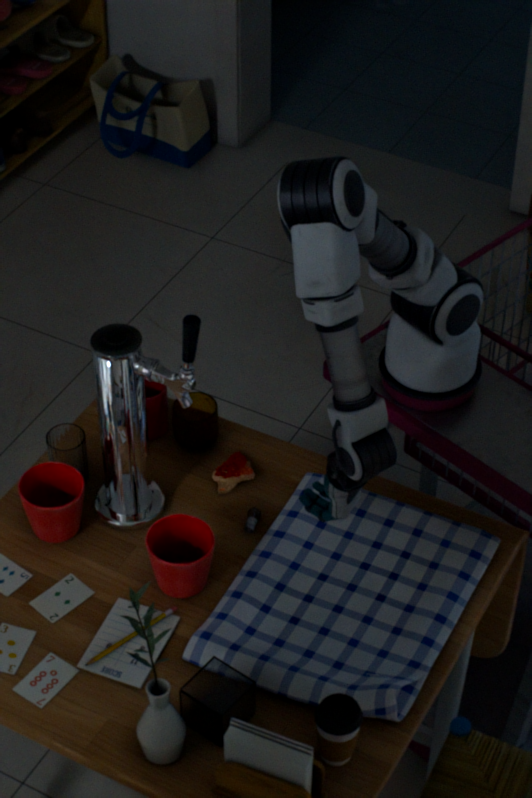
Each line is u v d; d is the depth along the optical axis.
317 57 5.110
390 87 4.953
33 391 3.769
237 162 4.587
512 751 2.401
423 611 2.232
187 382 2.170
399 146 4.666
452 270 2.279
